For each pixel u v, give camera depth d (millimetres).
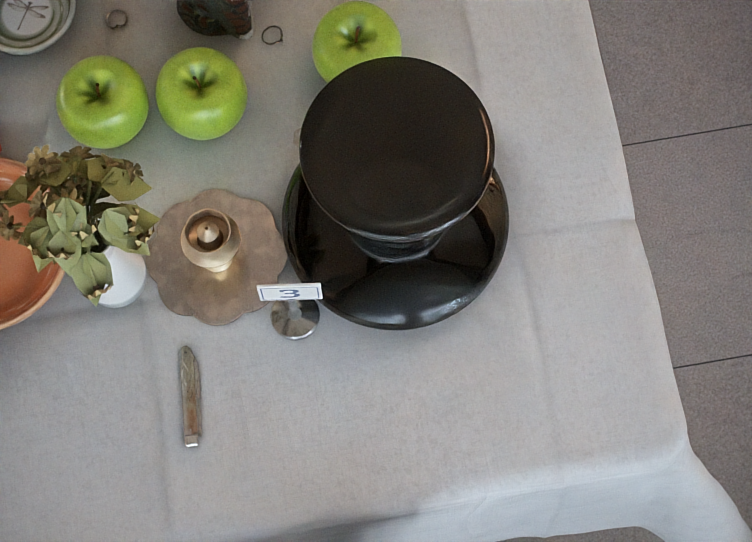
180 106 1286
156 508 1263
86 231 1125
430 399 1288
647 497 1364
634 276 1318
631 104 2172
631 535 1999
